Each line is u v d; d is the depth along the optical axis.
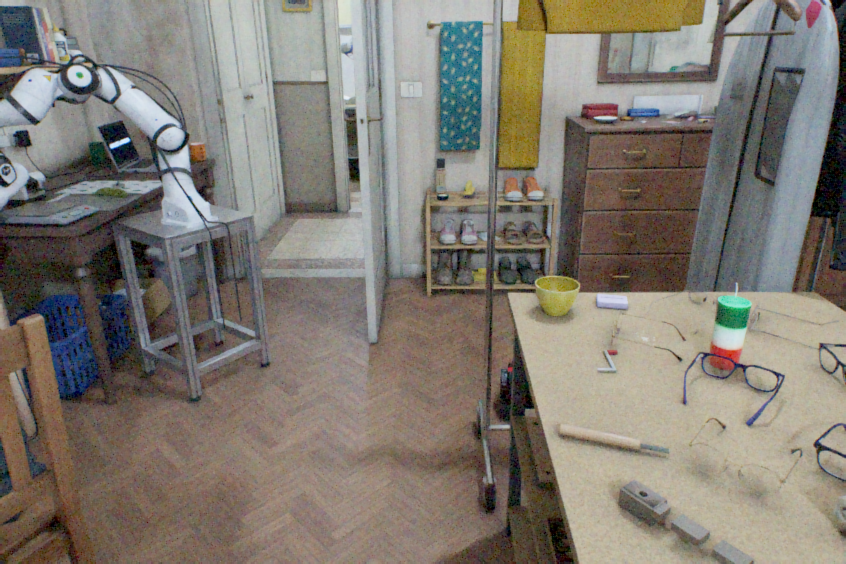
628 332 1.323
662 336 1.303
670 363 1.195
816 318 1.377
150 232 2.273
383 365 2.722
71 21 3.267
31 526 1.228
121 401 2.485
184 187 2.376
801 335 1.300
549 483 1.361
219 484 2.008
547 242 3.392
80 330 2.507
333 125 4.922
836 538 0.782
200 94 3.381
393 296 3.459
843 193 1.472
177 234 2.245
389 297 3.447
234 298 3.466
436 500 1.920
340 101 4.871
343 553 1.729
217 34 3.385
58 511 1.243
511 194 3.240
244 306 3.358
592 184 3.009
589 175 2.993
